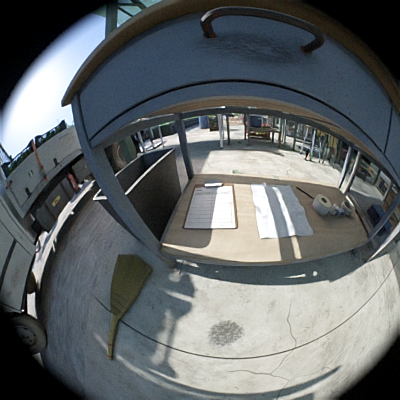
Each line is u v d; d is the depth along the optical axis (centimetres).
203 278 50.9
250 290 43.4
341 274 29.0
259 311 34.9
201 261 41.7
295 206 49.7
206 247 42.0
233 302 40.6
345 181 92.0
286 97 6.5
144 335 26.7
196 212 54.4
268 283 43.8
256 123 164.2
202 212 54.0
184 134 60.2
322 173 108.3
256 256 36.7
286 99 6.6
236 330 30.0
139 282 47.2
